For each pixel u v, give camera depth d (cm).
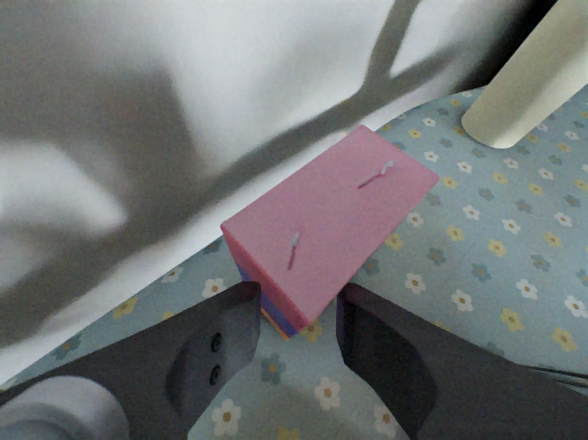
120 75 17.6
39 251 22.7
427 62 57.4
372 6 31.0
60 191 20.3
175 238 35.9
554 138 39.2
